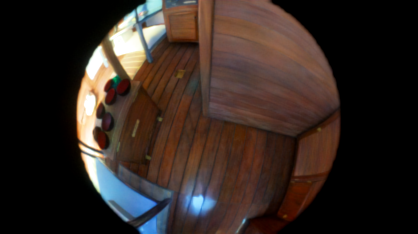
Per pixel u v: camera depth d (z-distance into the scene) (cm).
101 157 79.6
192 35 126.5
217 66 50.7
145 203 59.9
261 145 101.4
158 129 104.5
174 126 105.7
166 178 89.7
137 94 66.7
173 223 71.6
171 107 111.9
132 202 57.8
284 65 36.9
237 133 104.9
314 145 62.1
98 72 130.0
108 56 45.1
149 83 121.7
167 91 117.8
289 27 18.7
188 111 111.5
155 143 99.9
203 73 55.7
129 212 51.4
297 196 54.4
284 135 105.1
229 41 36.2
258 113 80.7
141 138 82.7
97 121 55.5
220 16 26.1
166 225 68.8
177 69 128.3
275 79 46.5
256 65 43.4
